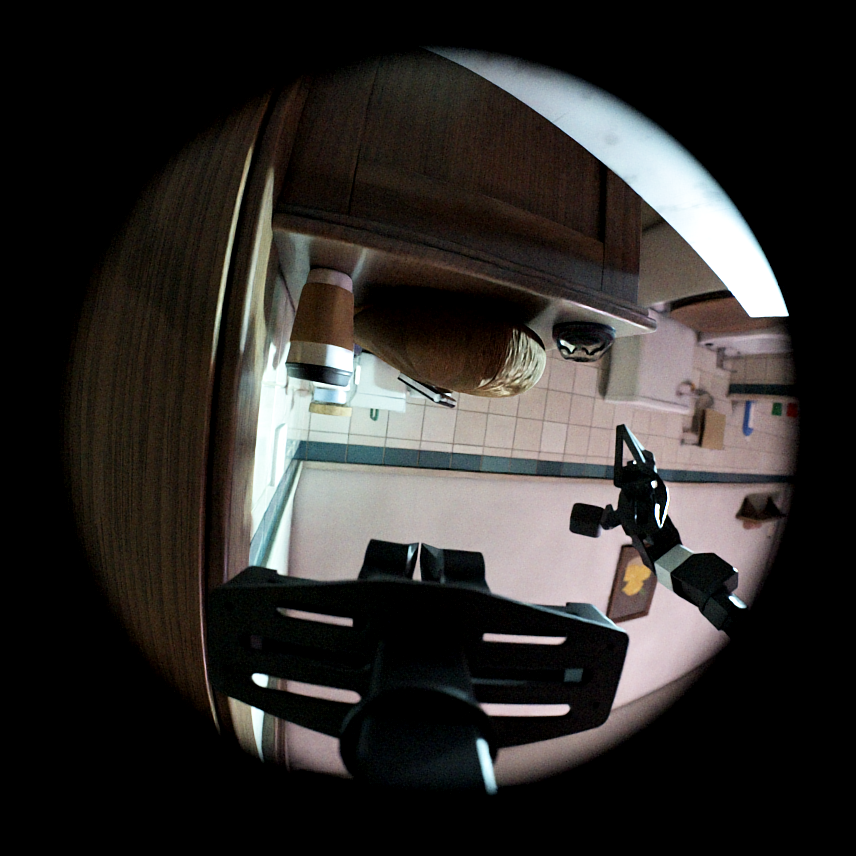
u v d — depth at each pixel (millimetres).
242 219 198
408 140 274
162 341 183
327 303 295
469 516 1322
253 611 103
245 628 102
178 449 191
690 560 388
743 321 1058
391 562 143
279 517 580
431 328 324
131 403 181
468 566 145
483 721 70
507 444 1335
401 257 262
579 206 334
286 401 543
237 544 240
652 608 1753
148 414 184
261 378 279
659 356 1306
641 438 1568
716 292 999
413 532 1254
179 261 182
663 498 399
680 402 1367
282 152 212
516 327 346
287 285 366
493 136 298
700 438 1648
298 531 1125
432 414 1227
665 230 1245
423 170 281
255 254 204
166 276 180
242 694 101
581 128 199
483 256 286
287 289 397
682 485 1691
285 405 534
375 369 818
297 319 300
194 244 184
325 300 295
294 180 243
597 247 337
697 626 1967
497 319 338
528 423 1357
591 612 121
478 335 325
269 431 395
